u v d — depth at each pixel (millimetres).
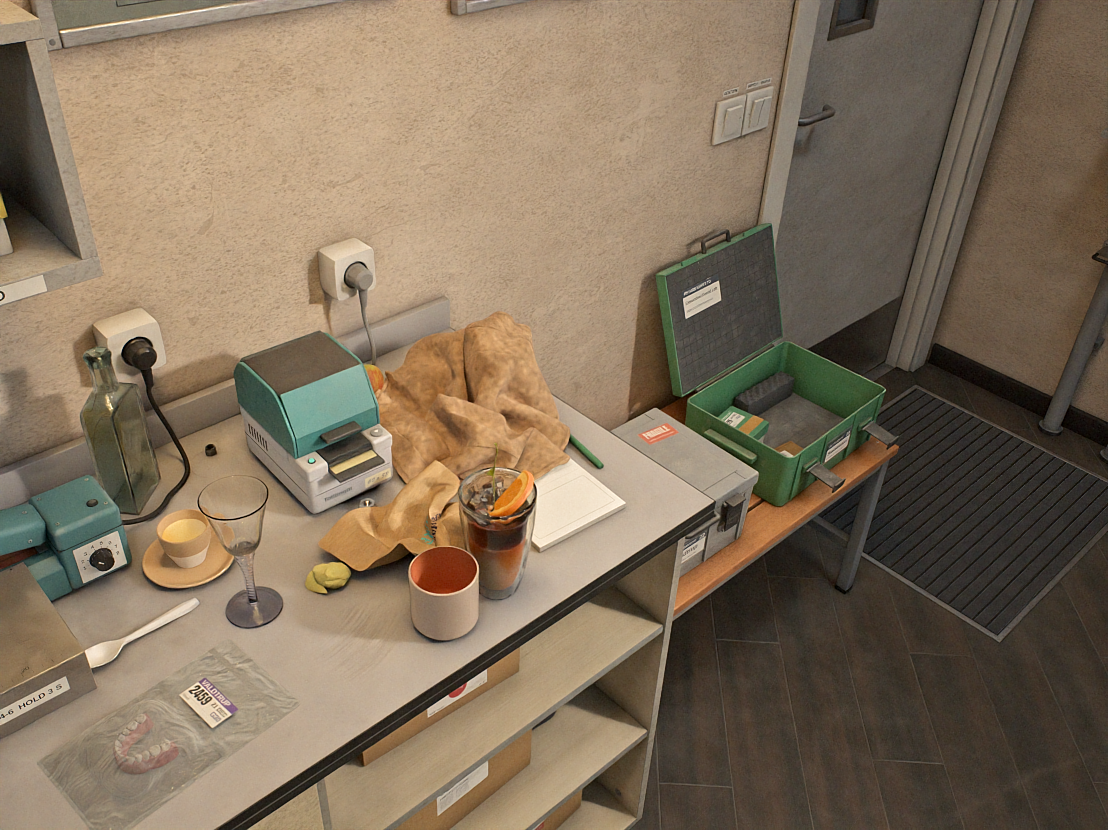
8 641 1065
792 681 2273
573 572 1264
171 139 1262
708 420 2102
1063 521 2748
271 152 1366
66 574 1180
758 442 2023
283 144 1373
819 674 2292
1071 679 2309
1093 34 2656
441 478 1309
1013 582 2550
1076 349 2922
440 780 1323
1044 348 3081
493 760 1549
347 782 1316
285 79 1331
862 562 2594
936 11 2561
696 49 1869
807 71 2290
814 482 2138
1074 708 2242
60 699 1066
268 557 1264
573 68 1678
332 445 1317
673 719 2177
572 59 1667
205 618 1180
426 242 1631
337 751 1044
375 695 1100
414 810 1294
